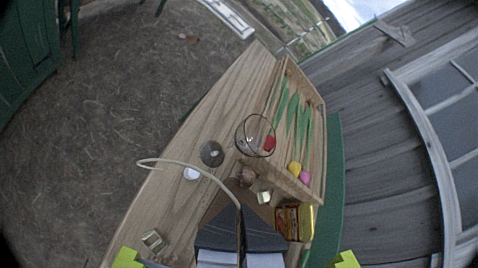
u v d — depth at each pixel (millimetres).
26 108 329
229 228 94
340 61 898
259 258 72
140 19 1141
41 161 376
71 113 603
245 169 311
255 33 2605
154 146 960
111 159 733
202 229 87
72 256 294
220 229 91
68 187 474
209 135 321
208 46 1648
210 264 67
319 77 1026
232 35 2069
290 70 650
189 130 295
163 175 232
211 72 1545
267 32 2802
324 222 438
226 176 312
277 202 378
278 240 85
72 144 571
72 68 637
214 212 260
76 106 637
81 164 583
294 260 337
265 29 2806
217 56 1692
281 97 512
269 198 339
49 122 468
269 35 2810
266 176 321
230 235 86
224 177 308
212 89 368
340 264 63
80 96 668
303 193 368
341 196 460
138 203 188
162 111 1080
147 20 1196
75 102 635
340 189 483
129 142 849
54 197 379
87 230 457
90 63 750
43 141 415
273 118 474
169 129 1075
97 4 807
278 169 316
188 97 1273
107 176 681
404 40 468
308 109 652
